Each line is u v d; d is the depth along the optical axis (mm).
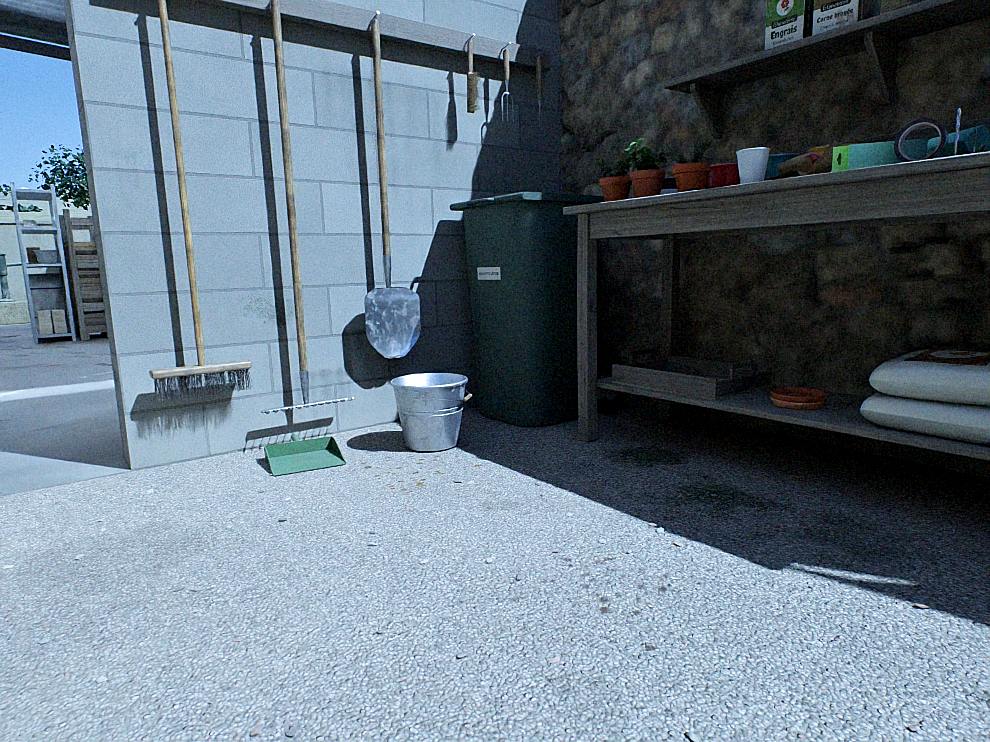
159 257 2164
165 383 2135
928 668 1038
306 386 2429
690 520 1646
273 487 1991
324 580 1385
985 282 1858
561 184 3183
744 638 1132
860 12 1910
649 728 921
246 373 2295
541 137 3073
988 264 1835
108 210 2062
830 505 1720
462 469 2111
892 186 1470
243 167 2288
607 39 2833
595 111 2938
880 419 1625
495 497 1848
